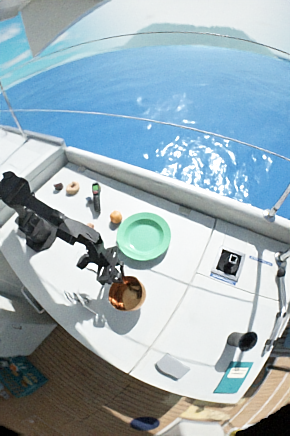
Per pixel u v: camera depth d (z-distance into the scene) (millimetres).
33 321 871
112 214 762
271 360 434
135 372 315
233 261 536
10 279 997
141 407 437
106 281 430
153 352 369
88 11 399
